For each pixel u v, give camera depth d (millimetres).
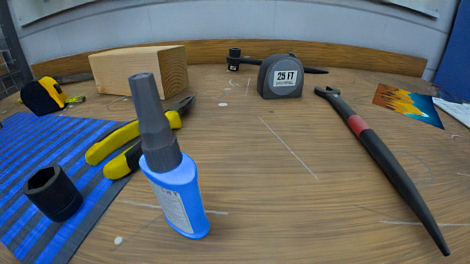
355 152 193
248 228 124
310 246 111
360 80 451
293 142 211
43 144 204
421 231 107
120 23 500
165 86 306
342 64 561
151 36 531
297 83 308
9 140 211
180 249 110
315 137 219
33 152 188
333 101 292
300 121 253
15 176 149
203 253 108
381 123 251
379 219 122
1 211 109
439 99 353
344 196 144
